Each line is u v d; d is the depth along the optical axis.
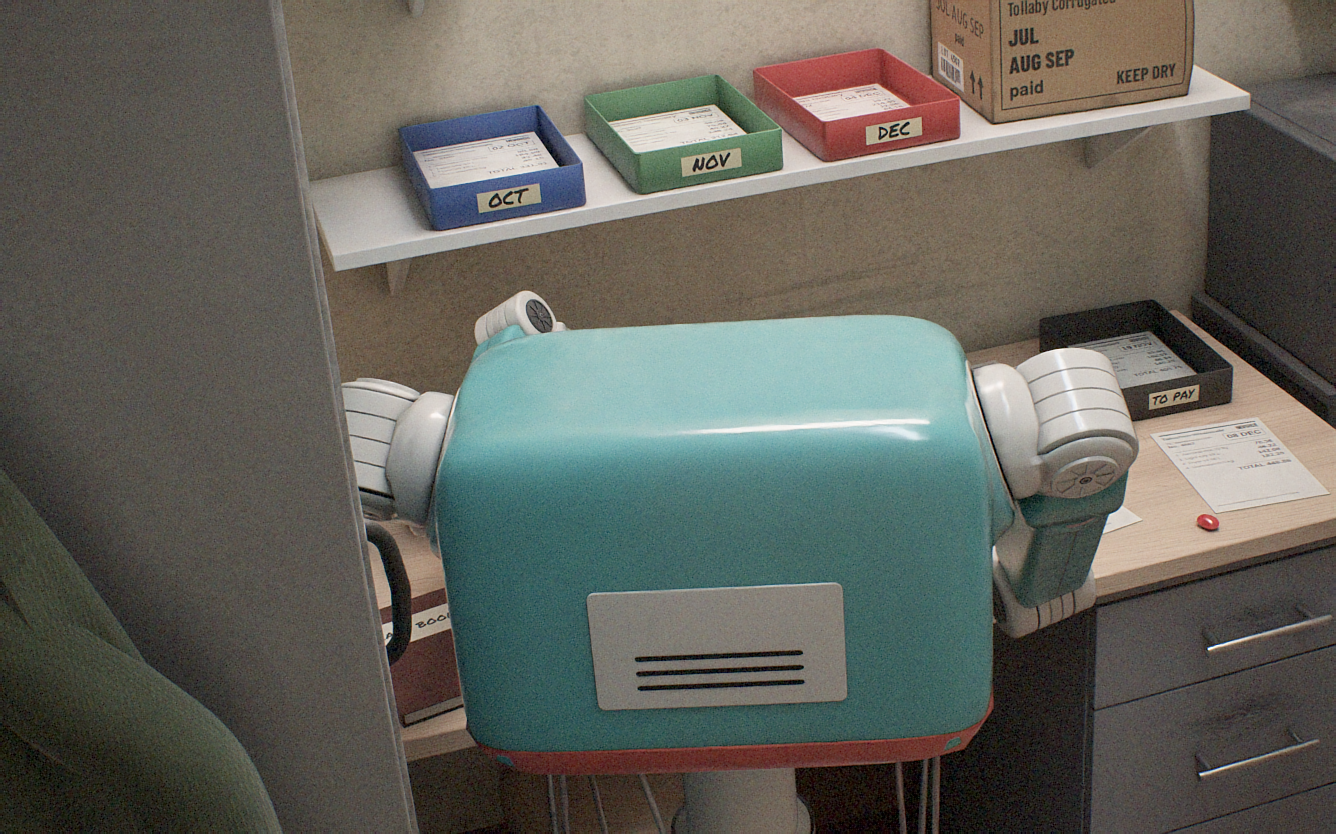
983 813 2.751
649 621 1.503
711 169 2.261
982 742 2.703
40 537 0.767
